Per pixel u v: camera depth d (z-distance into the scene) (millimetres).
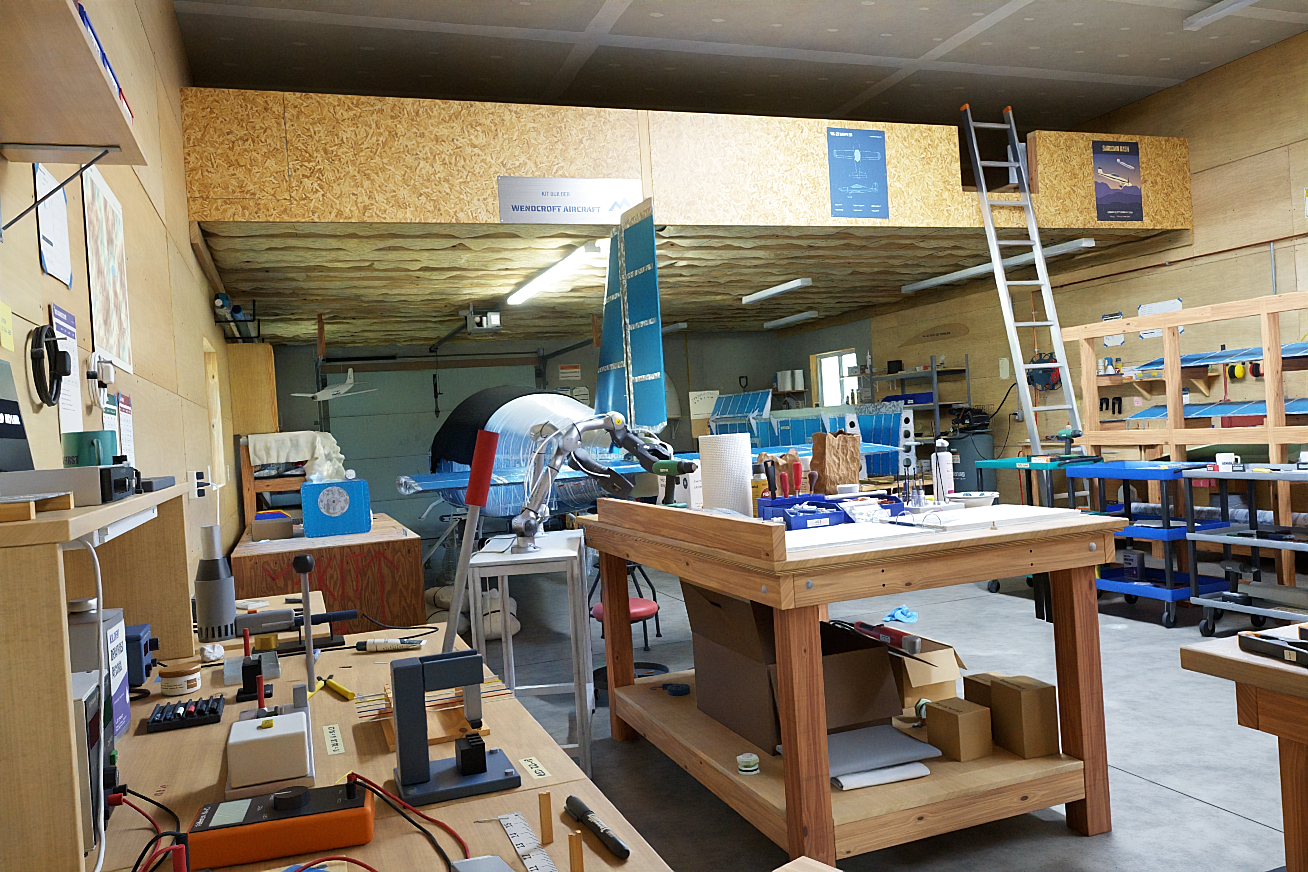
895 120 8318
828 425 8474
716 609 3307
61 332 2023
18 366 1694
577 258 6743
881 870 2709
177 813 1010
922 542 2587
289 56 6105
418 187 5706
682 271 8256
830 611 6300
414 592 5943
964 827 2680
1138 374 8147
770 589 2506
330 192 5537
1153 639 5034
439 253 6699
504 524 12914
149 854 910
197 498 4709
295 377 12100
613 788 3461
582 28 5980
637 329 4984
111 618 1274
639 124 6187
